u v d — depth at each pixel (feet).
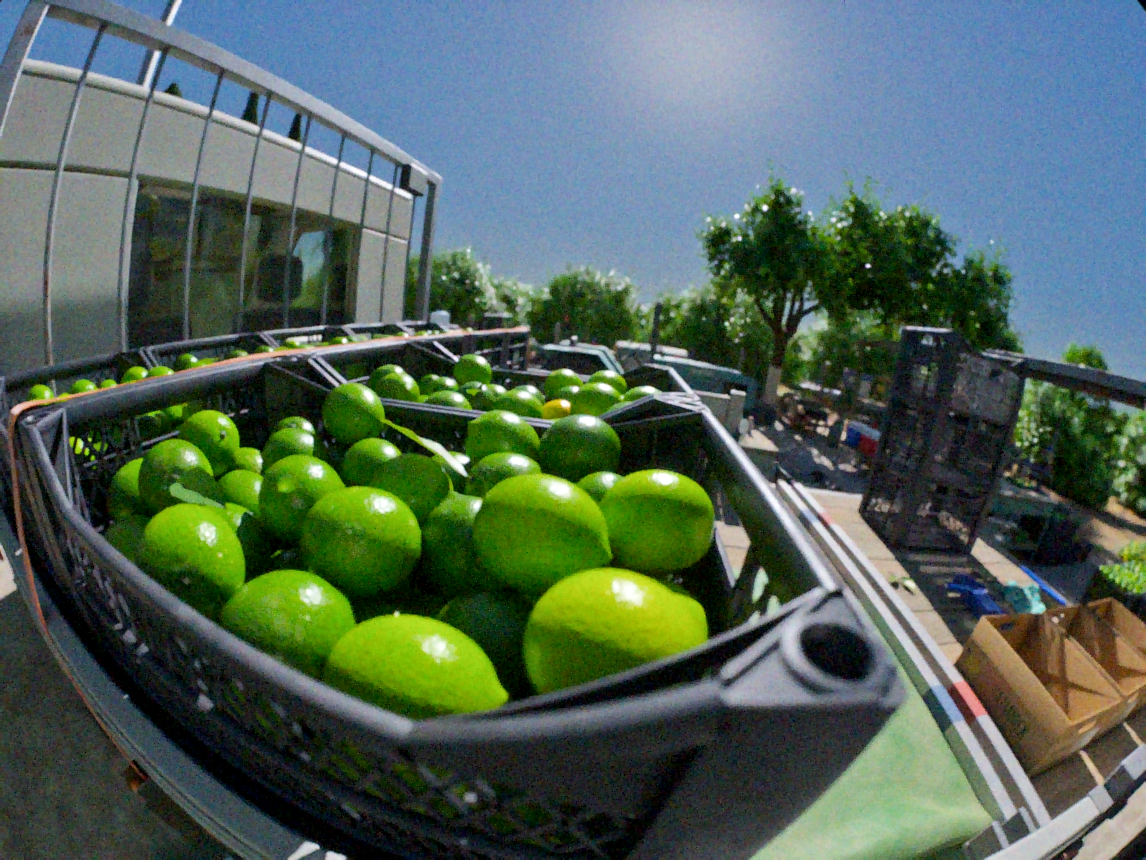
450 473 1.254
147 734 0.423
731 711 0.219
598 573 0.513
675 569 0.792
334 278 4.874
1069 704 1.134
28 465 0.426
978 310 18.531
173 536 0.449
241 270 2.725
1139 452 13.226
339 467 1.322
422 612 0.879
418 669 0.413
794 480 11.130
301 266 4.100
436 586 0.838
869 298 27.182
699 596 0.851
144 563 0.408
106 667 0.694
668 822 0.272
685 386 1.678
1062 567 7.812
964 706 1.666
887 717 0.207
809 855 1.070
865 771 1.497
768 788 0.242
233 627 0.422
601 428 1.180
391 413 1.472
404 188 4.639
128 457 0.795
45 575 0.802
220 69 1.614
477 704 0.426
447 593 0.827
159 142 1.619
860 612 0.308
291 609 0.478
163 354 2.001
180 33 1.069
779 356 30.654
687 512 0.765
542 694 0.439
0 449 0.686
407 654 0.426
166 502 0.657
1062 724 0.854
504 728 0.277
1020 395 3.345
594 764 0.284
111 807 1.353
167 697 0.534
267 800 0.586
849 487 15.279
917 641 2.473
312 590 0.530
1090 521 11.943
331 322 4.905
